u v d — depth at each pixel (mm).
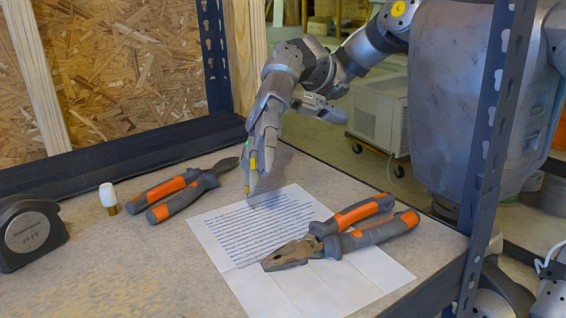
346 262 443
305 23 6968
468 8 514
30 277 440
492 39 392
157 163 661
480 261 471
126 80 849
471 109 524
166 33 867
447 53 534
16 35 645
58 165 640
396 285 409
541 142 542
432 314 443
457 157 571
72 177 588
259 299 400
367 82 2505
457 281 458
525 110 499
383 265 436
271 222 516
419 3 616
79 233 510
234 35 886
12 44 709
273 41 6224
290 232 496
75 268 451
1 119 736
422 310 426
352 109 2541
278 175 627
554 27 439
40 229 460
